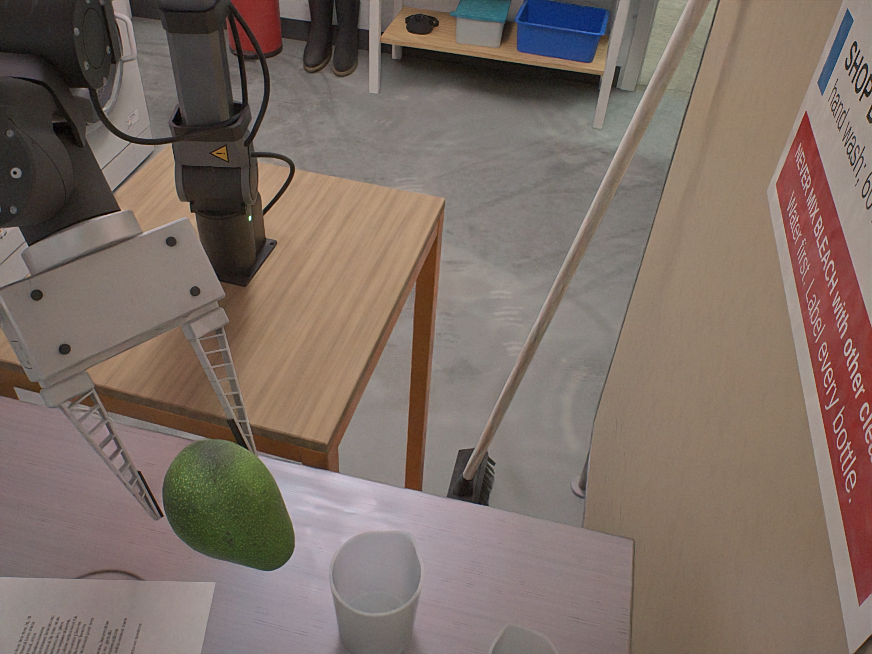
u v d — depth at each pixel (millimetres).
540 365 2160
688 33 985
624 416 1280
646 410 1073
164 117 3093
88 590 645
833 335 455
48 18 410
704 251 888
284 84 3368
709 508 655
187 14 721
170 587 652
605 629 646
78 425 445
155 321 459
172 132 815
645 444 1028
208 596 648
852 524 383
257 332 866
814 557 423
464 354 2176
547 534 712
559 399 2068
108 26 455
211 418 779
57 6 411
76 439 762
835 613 385
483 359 2166
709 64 1110
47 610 630
